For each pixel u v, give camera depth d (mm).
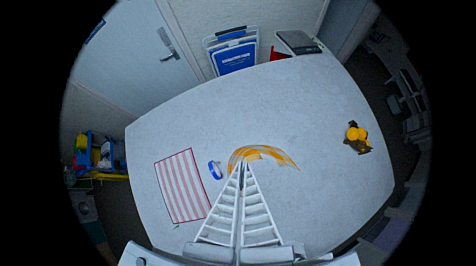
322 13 644
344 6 735
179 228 524
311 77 707
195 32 665
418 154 1195
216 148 625
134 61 605
